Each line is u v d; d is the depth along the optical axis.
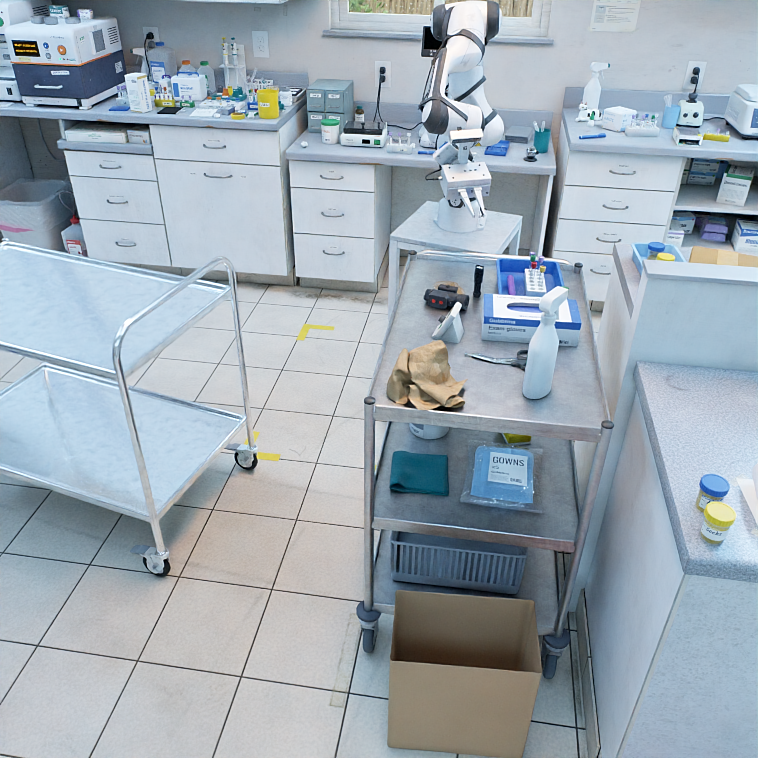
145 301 2.149
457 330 1.750
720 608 1.207
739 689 1.315
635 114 3.251
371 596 1.848
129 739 1.787
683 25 3.367
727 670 1.291
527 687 1.590
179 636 2.038
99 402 2.573
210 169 3.485
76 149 3.523
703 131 3.286
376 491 1.784
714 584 1.178
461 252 2.210
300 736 1.798
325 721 1.832
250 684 1.916
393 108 3.761
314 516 2.442
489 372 1.645
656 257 2.043
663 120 3.324
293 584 2.198
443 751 1.764
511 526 1.690
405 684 1.622
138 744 1.776
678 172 3.155
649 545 1.427
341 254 3.608
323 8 3.566
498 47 3.542
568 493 1.787
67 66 3.321
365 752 1.767
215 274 3.932
